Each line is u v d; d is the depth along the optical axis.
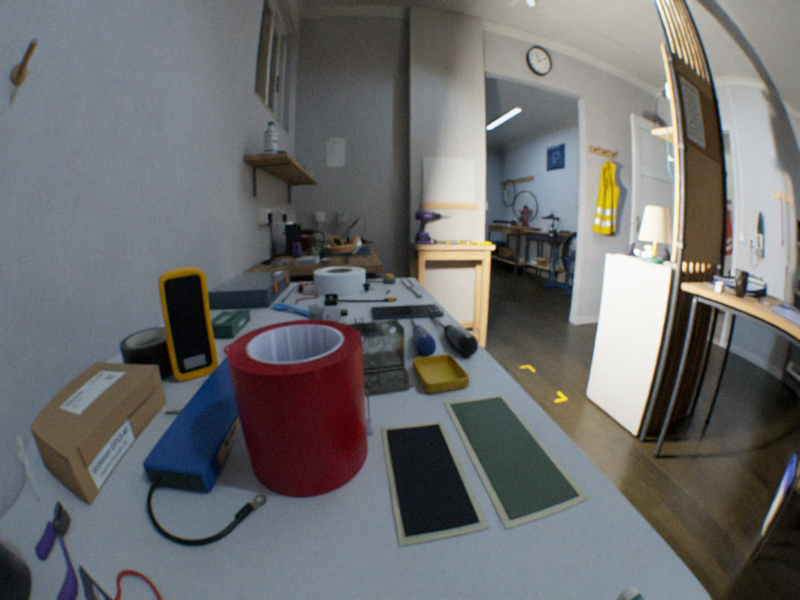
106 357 0.384
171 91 0.545
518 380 1.943
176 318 0.344
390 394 0.367
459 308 2.600
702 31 1.051
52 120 0.154
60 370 0.249
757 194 1.482
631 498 0.920
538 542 0.170
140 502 0.163
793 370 0.866
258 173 1.347
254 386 0.190
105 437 0.178
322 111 2.167
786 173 0.869
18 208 0.106
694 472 0.915
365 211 2.396
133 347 0.330
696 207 1.024
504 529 0.185
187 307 0.355
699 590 0.071
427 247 2.189
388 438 0.284
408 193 2.410
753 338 1.677
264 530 0.177
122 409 0.214
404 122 2.296
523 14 1.955
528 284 4.940
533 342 2.559
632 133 2.420
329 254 1.632
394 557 0.168
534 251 5.981
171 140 0.591
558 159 4.908
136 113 0.425
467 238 2.485
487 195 7.311
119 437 0.203
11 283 0.108
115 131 0.368
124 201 0.438
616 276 1.433
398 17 2.072
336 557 0.165
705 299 0.882
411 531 0.185
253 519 0.184
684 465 0.981
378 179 2.360
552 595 0.130
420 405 0.344
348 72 2.130
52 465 0.109
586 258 2.850
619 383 1.409
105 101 0.309
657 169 2.513
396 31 2.110
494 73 2.323
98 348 0.363
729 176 2.915
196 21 0.561
